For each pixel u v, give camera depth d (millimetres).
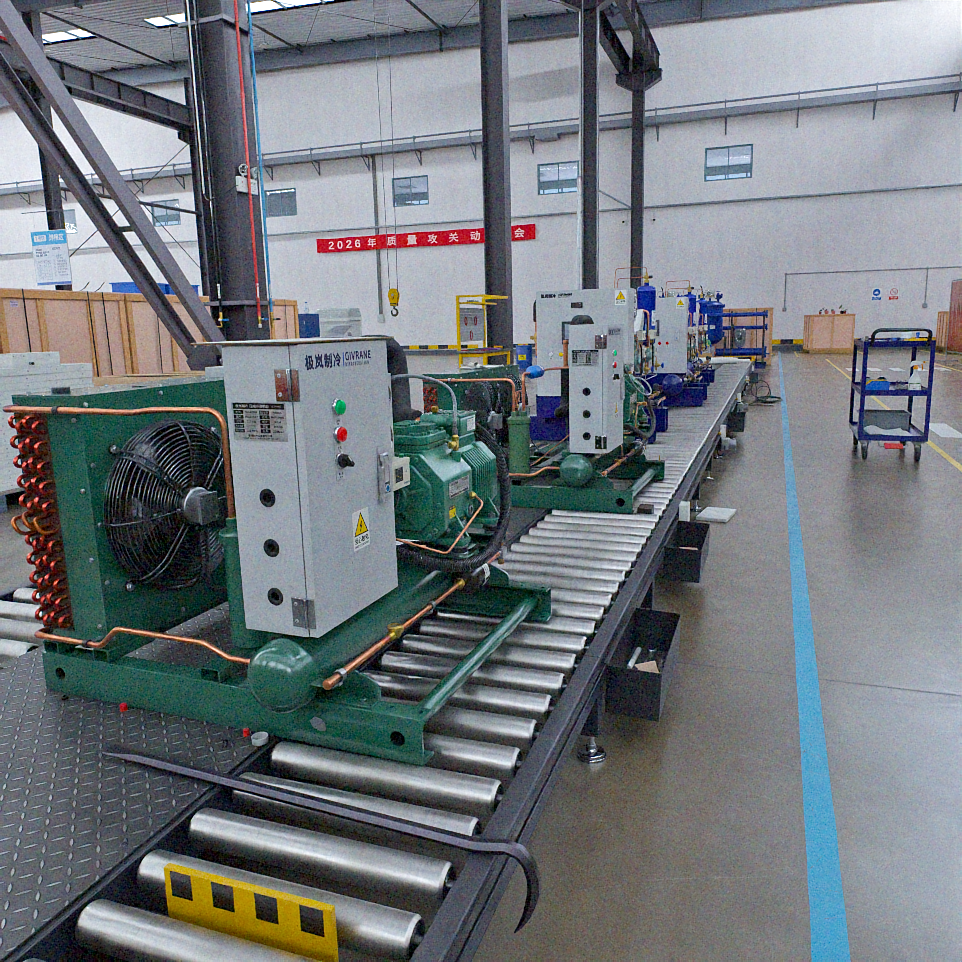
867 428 6072
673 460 4495
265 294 7231
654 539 2892
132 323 7432
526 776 1394
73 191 5645
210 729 1572
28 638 2143
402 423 1845
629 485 3818
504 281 13795
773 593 3056
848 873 1507
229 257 7118
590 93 19693
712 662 2452
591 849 1594
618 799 1759
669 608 2923
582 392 3233
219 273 7170
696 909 1425
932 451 6152
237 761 1452
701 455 4672
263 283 7196
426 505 1774
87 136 5310
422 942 1023
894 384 6396
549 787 1468
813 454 6149
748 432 7435
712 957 1317
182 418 1841
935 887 1465
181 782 1389
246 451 1400
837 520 4131
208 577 1800
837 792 1765
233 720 1573
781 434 7254
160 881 1163
